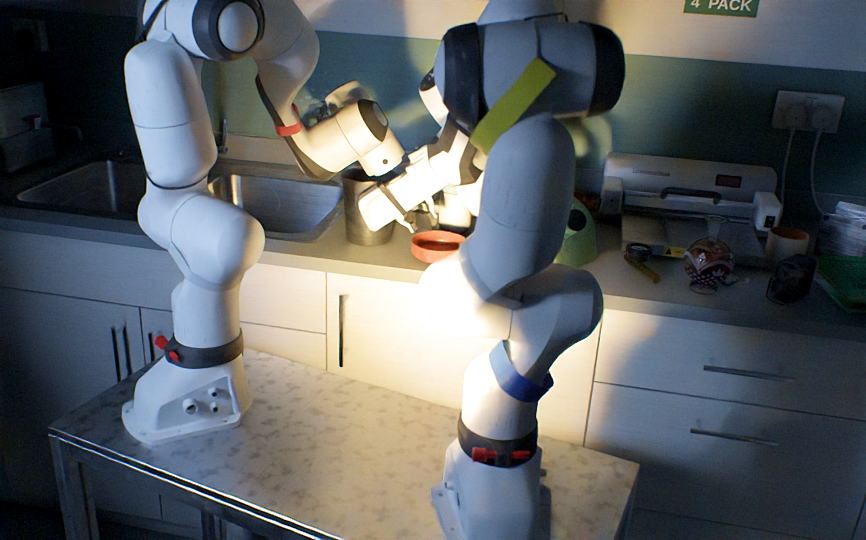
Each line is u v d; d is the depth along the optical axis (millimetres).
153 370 1373
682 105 1998
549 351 1082
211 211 1239
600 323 1600
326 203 2129
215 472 1262
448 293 1054
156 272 1778
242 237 1225
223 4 1107
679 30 1937
